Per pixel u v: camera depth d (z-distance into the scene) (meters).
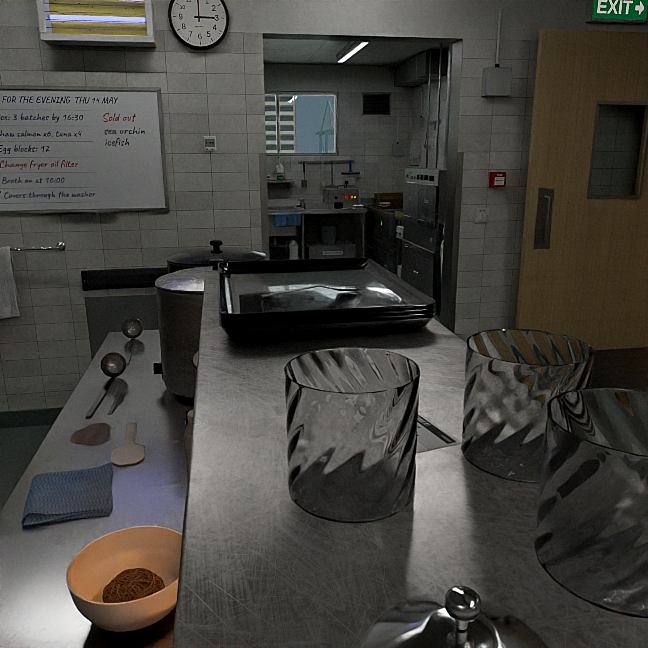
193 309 1.514
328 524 0.344
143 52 3.052
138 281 3.321
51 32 2.931
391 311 0.706
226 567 0.308
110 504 1.115
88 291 3.311
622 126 3.597
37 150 3.081
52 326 3.326
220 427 0.469
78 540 1.018
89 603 0.766
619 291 3.687
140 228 3.272
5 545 1.006
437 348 0.659
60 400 3.441
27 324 3.300
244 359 0.627
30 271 3.232
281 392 0.538
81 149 3.115
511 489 0.379
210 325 0.756
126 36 2.905
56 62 2.997
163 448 1.340
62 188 3.148
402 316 0.711
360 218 8.290
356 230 8.324
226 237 3.364
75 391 1.673
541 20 3.353
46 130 3.064
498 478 0.392
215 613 0.277
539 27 3.361
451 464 0.410
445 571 0.304
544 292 3.601
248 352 0.650
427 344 0.674
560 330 3.687
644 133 3.470
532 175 3.397
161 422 1.472
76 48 2.996
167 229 3.298
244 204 3.334
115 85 3.069
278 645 0.259
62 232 3.208
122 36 2.902
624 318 3.743
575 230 3.531
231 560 0.314
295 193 8.049
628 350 3.808
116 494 1.157
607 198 3.510
